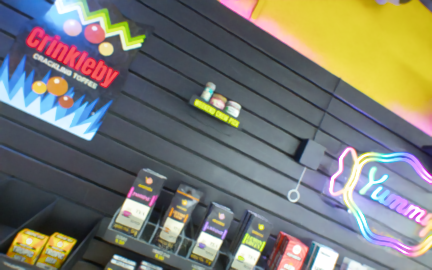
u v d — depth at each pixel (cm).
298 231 68.3
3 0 53.7
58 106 55.2
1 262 39.0
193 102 52.2
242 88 65.6
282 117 68.1
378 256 74.1
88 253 56.3
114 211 57.7
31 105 54.0
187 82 62.3
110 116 58.0
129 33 59.1
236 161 64.8
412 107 80.9
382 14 79.1
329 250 51.9
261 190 66.1
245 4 68.5
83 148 56.5
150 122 60.0
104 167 57.5
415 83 81.5
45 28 55.0
